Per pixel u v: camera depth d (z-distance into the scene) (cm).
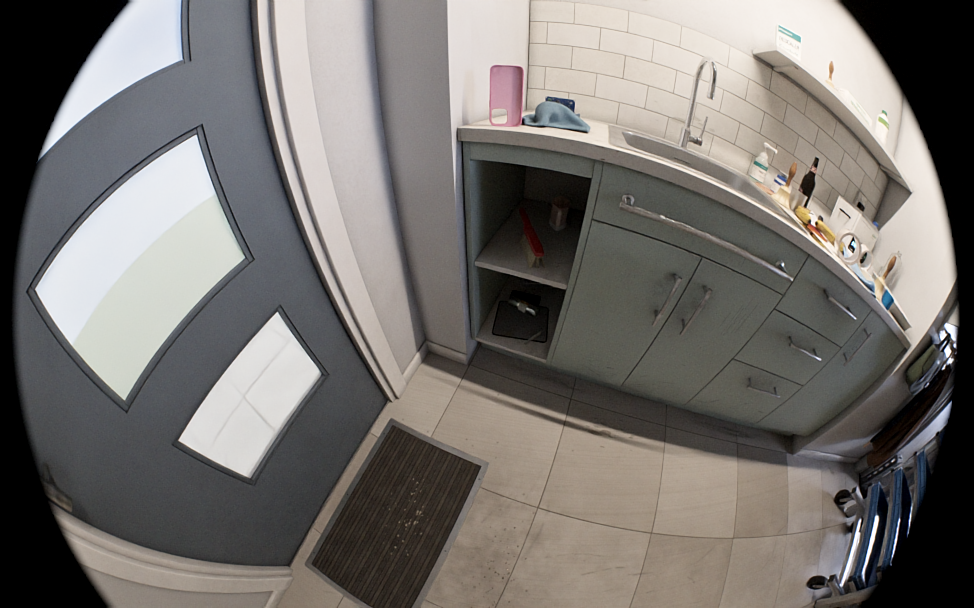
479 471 85.4
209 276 31.2
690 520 64.4
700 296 57.1
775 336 50.1
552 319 115.7
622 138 55.1
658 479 78.5
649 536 64.2
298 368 58.4
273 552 46.8
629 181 48.1
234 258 35.6
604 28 53.9
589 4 48.1
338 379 72.4
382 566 60.1
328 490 74.4
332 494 75.8
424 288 93.4
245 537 37.7
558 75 75.0
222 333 35.1
